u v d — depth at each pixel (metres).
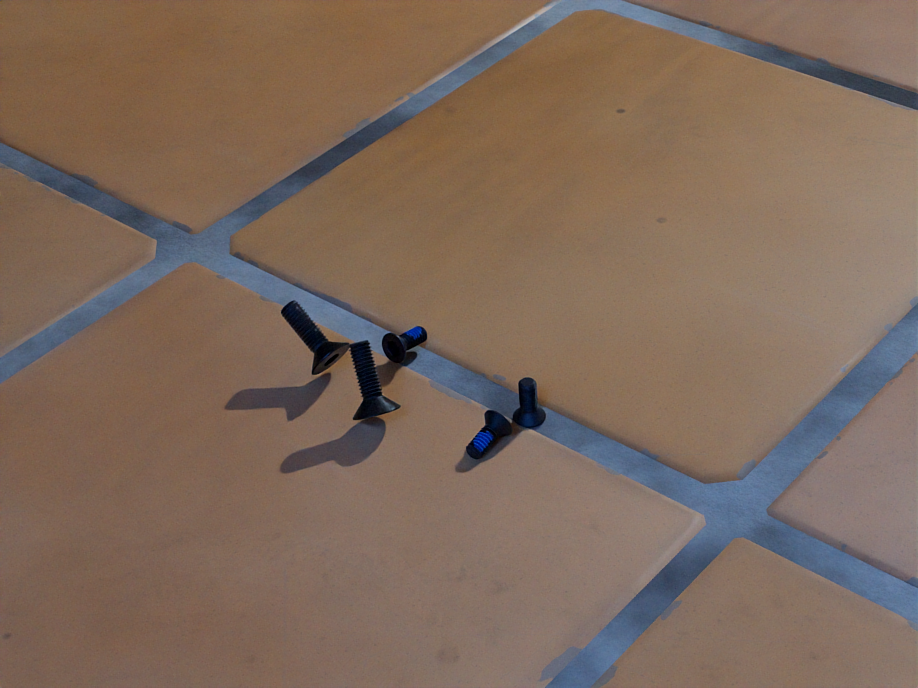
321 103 0.771
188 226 0.700
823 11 0.808
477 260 0.667
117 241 0.695
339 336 0.635
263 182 0.722
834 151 0.711
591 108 0.752
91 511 0.569
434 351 0.625
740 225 0.674
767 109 0.741
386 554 0.544
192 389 0.616
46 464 0.589
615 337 0.623
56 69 0.814
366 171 0.723
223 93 0.784
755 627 0.509
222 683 0.506
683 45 0.791
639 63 0.780
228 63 0.807
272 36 0.825
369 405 0.583
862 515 0.543
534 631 0.514
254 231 0.693
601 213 0.687
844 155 0.709
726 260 0.656
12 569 0.550
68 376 0.627
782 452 0.570
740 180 0.699
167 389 0.617
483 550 0.542
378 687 0.501
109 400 0.614
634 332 0.625
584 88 0.766
